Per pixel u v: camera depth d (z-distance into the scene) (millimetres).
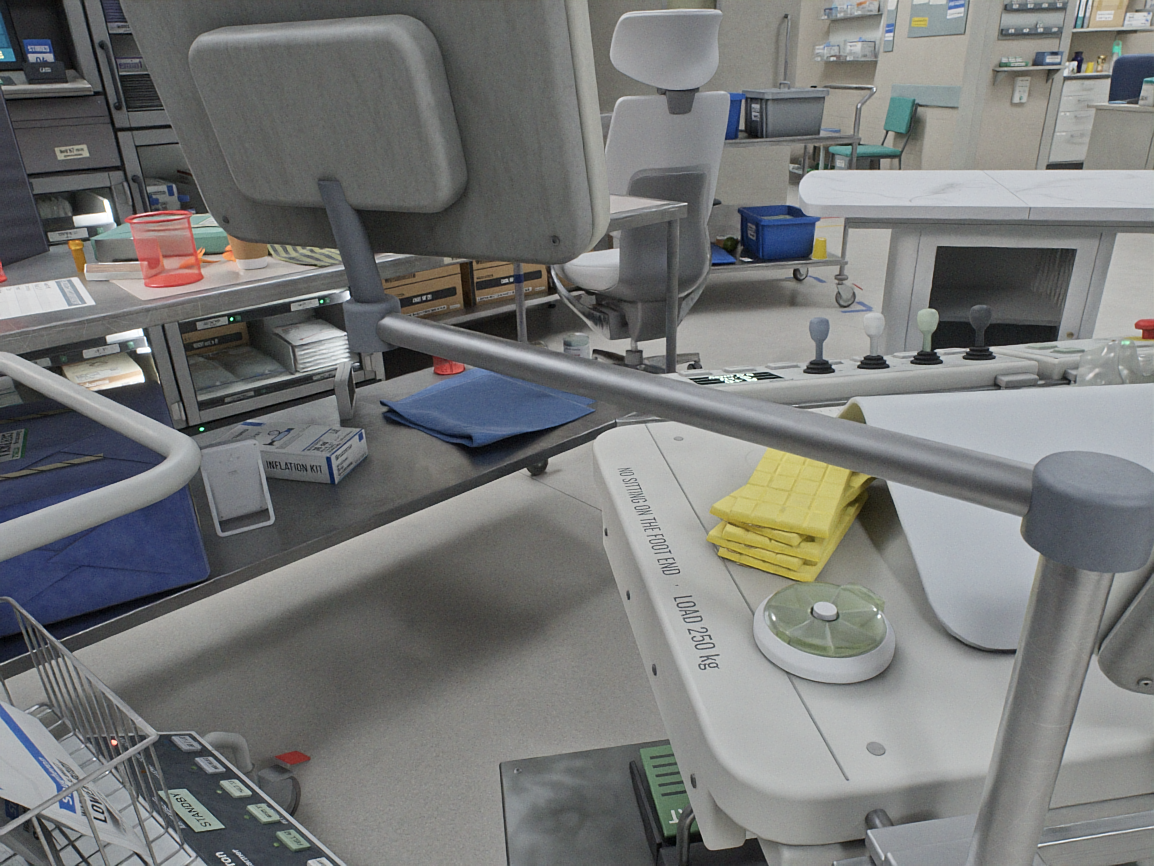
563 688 1635
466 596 1931
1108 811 470
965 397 654
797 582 604
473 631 1810
